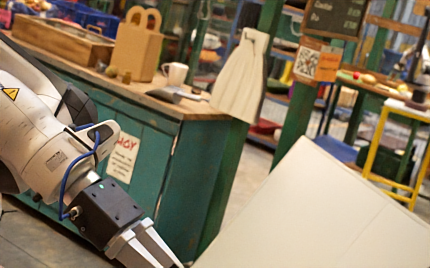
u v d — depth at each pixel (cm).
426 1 647.3
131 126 346.4
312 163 319.0
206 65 908.9
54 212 377.1
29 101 97.4
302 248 288.4
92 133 98.2
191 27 842.4
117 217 94.4
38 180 95.4
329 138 683.4
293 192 316.4
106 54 377.2
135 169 345.4
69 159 95.1
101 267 356.3
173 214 347.6
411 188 617.4
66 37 377.7
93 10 559.3
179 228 355.1
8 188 104.0
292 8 660.8
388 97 612.8
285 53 665.7
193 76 840.4
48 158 94.8
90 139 97.8
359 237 267.6
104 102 354.2
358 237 268.0
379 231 261.6
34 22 391.1
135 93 340.9
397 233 254.2
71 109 107.2
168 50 896.2
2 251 344.9
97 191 96.3
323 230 285.5
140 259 94.0
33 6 479.3
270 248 304.2
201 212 364.8
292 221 304.2
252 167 617.2
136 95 340.4
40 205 383.0
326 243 279.4
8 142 96.0
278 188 327.0
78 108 107.7
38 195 96.5
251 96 328.2
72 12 523.0
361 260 259.5
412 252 243.6
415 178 617.2
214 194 348.2
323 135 685.0
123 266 363.9
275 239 305.4
